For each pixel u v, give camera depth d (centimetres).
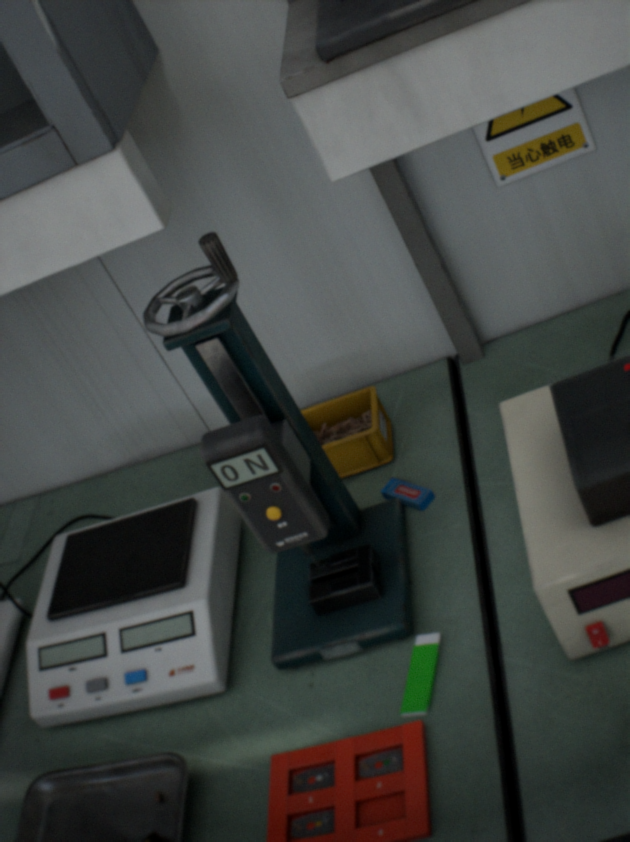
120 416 147.8
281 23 121.6
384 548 111.8
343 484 115.9
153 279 137.4
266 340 141.5
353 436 125.5
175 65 124.0
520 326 140.1
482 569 108.0
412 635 103.5
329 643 103.3
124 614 113.2
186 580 114.2
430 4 91.3
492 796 83.1
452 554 110.9
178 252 135.5
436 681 97.1
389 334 140.8
